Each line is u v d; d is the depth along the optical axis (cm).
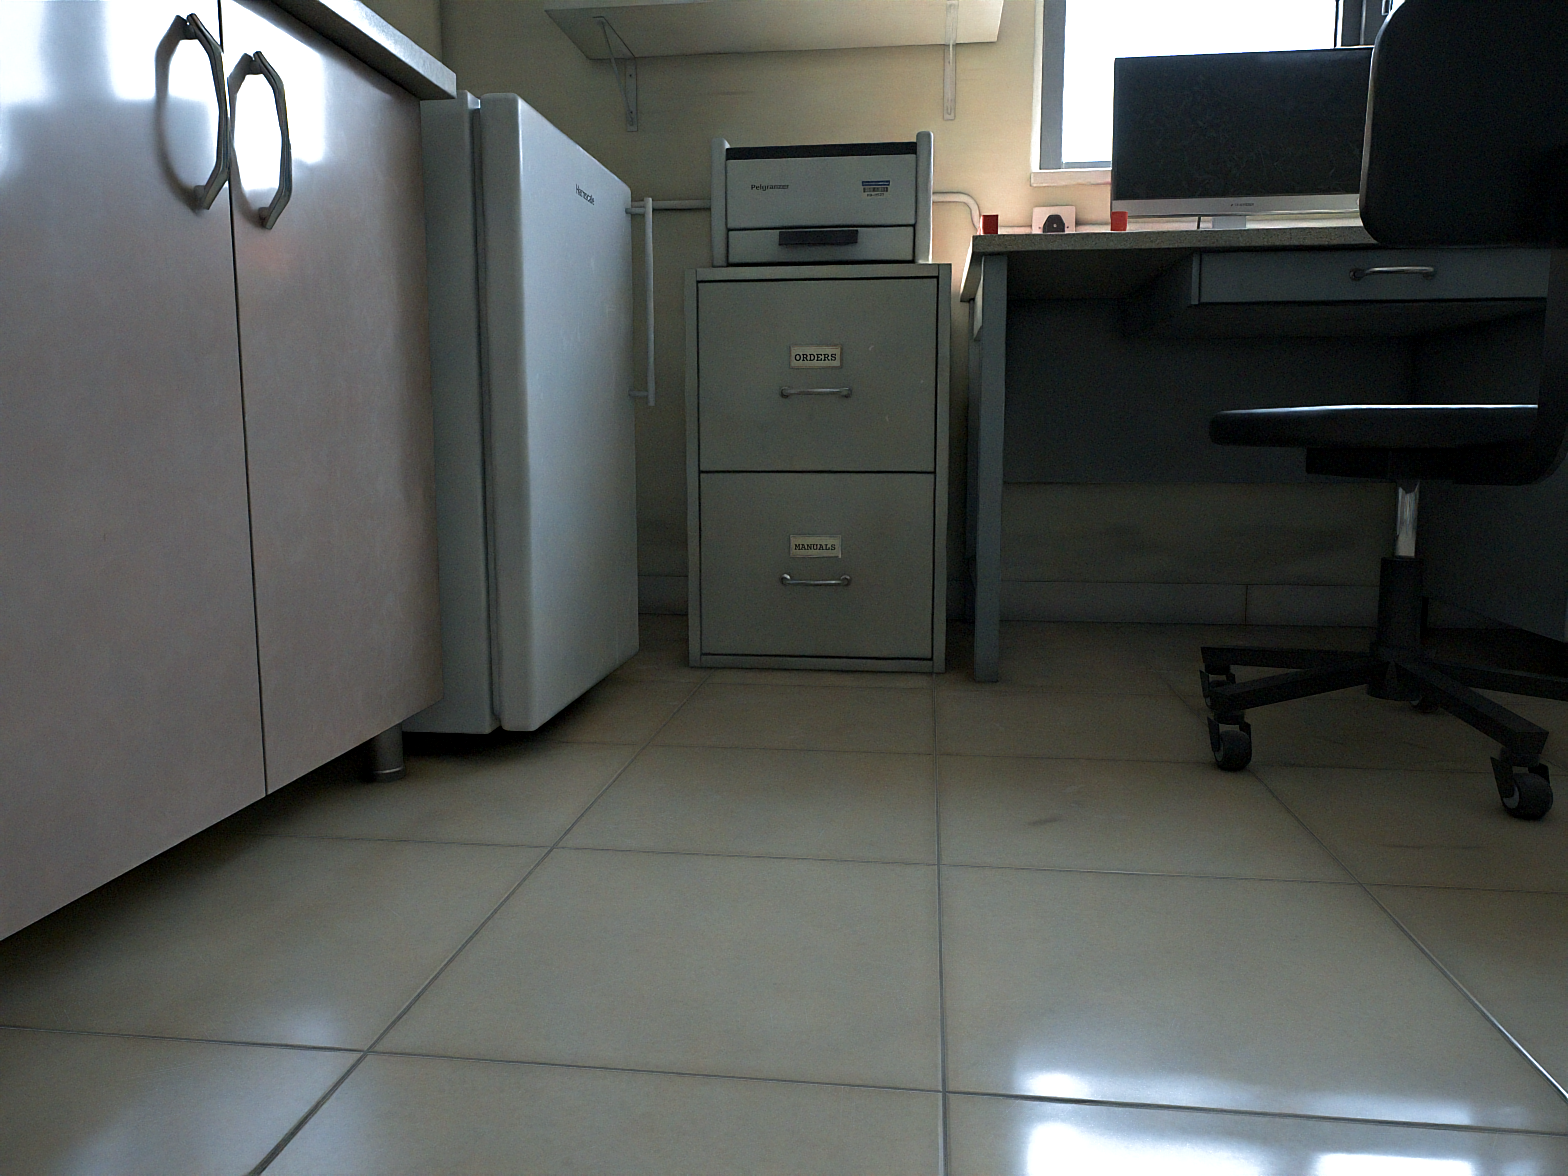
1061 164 261.9
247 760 103.6
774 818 127.7
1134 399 251.0
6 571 76.2
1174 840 120.6
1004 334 189.6
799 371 201.5
